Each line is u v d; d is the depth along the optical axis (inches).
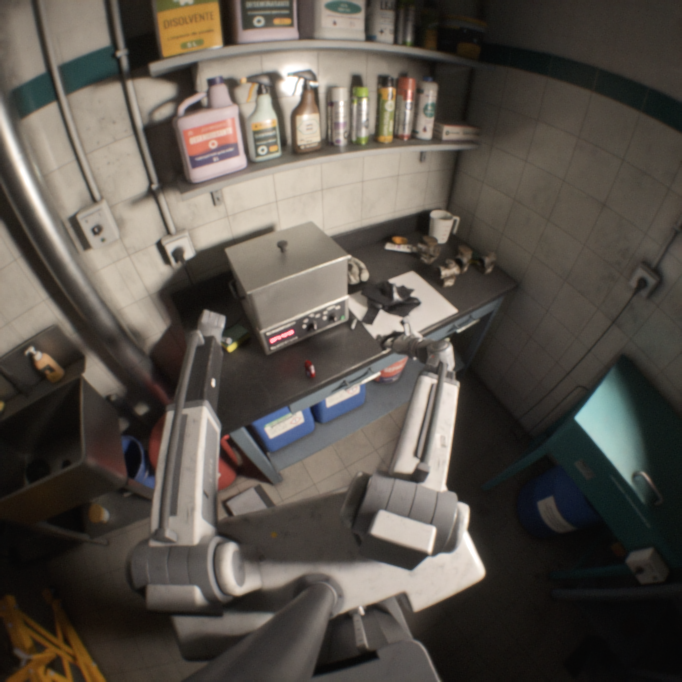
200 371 23.21
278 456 57.97
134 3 13.21
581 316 44.66
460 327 53.55
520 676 31.41
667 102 16.44
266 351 39.67
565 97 28.75
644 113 20.15
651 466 26.12
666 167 21.49
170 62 16.30
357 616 14.27
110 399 48.51
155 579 10.76
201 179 28.13
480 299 48.94
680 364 29.13
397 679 7.59
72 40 12.26
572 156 33.50
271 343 38.94
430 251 52.22
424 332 44.05
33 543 40.73
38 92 13.66
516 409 69.03
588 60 22.14
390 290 45.07
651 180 24.38
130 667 29.19
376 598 16.07
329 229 51.86
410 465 16.65
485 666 34.47
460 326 53.23
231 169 29.16
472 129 41.17
